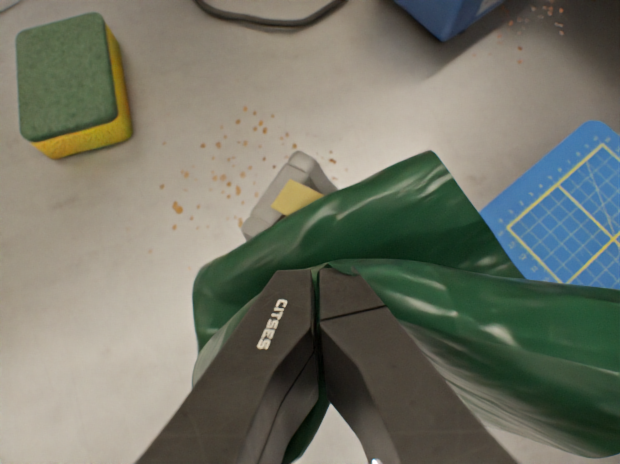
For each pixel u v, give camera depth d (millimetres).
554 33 319
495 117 297
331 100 303
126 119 286
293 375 86
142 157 292
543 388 105
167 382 246
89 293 263
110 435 237
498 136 292
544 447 232
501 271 181
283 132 296
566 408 106
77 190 285
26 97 270
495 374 107
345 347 81
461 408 68
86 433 238
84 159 292
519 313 103
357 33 322
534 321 102
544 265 260
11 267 269
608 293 113
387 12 328
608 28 321
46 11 335
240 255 203
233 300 218
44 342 254
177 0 335
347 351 81
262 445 75
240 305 219
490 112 298
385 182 172
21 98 270
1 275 268
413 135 293
